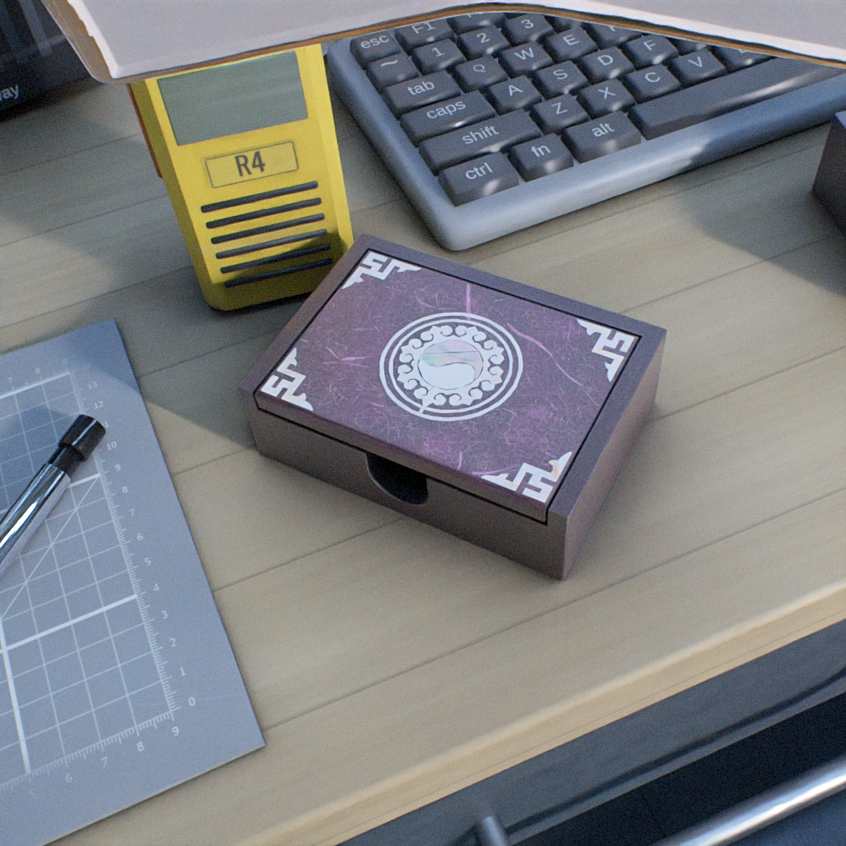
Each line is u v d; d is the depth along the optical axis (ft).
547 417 0.950
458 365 0.997
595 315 1.025
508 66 1.389
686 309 1.179
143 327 1.225
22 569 1.014
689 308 1.179
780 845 3.073
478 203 1.254
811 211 1.266
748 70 1.347
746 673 1.066
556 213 1.280
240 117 1.010
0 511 1.060
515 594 0.967
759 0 0.253
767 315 1.164
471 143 1.290
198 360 1.185
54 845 0.853
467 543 1.006
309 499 1.052
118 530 1.035
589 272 1.228
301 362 1.015
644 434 1.072
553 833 3.142
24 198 1.396
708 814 3.144
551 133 1.313
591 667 0.916
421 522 1.025
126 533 1.032
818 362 1.116
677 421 1.080
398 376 0.994
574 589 0.966
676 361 1.131
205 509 1.054
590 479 0.908
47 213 1.372
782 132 1.343
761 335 1.146
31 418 1.137
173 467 1.091
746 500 1.013
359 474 1.012
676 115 1.301
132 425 1.120
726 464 1.041
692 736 1.171
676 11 0.258
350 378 0.997
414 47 1.429
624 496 1.026
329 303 1.064
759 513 1.003
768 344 1.137
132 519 1.042
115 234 1.335
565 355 0.996
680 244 1.246
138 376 1.176
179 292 1.258
